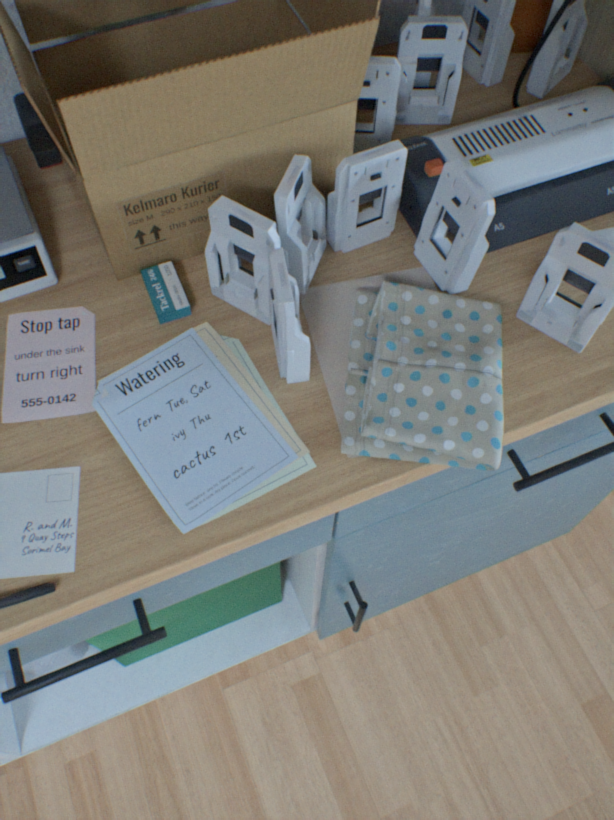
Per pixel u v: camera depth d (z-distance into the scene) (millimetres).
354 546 896
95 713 1293
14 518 662
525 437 798
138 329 767
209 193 746
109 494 675
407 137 918
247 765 1335
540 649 1445
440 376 721
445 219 757
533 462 902
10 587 631
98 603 647
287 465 691
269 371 744
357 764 1339
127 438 701
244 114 668
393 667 1424
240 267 765
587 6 993
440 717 1380
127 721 1368
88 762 1334
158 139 652
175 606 1119
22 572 638
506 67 989
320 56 636
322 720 1375
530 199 834
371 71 796
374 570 1056
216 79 609
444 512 934
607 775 1336
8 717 1264
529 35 978
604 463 1072
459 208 719
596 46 1003
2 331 763
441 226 773
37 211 847
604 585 1510
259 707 1384
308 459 695
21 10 723
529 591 1501
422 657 1434
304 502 674
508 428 716
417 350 738
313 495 678
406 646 1443
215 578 776
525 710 1389
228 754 1344
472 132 820
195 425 709
